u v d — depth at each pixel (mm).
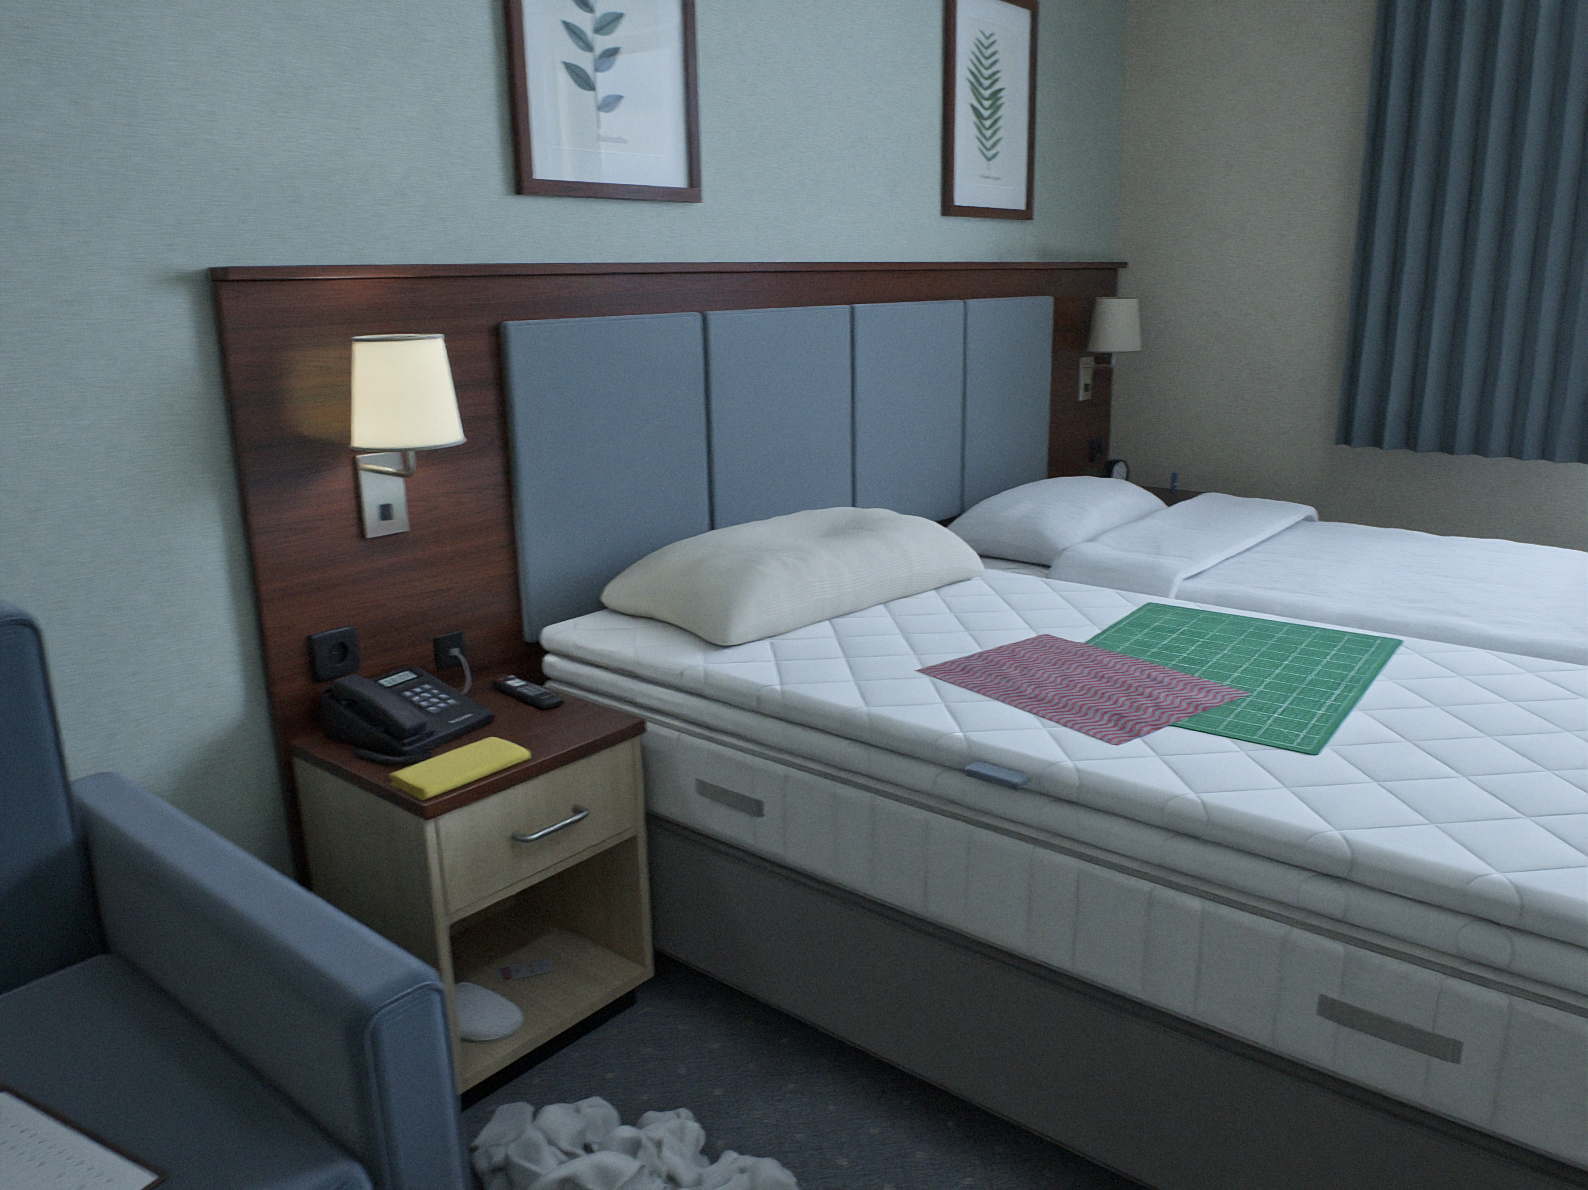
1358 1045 1315
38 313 1551
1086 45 3594
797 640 2053
